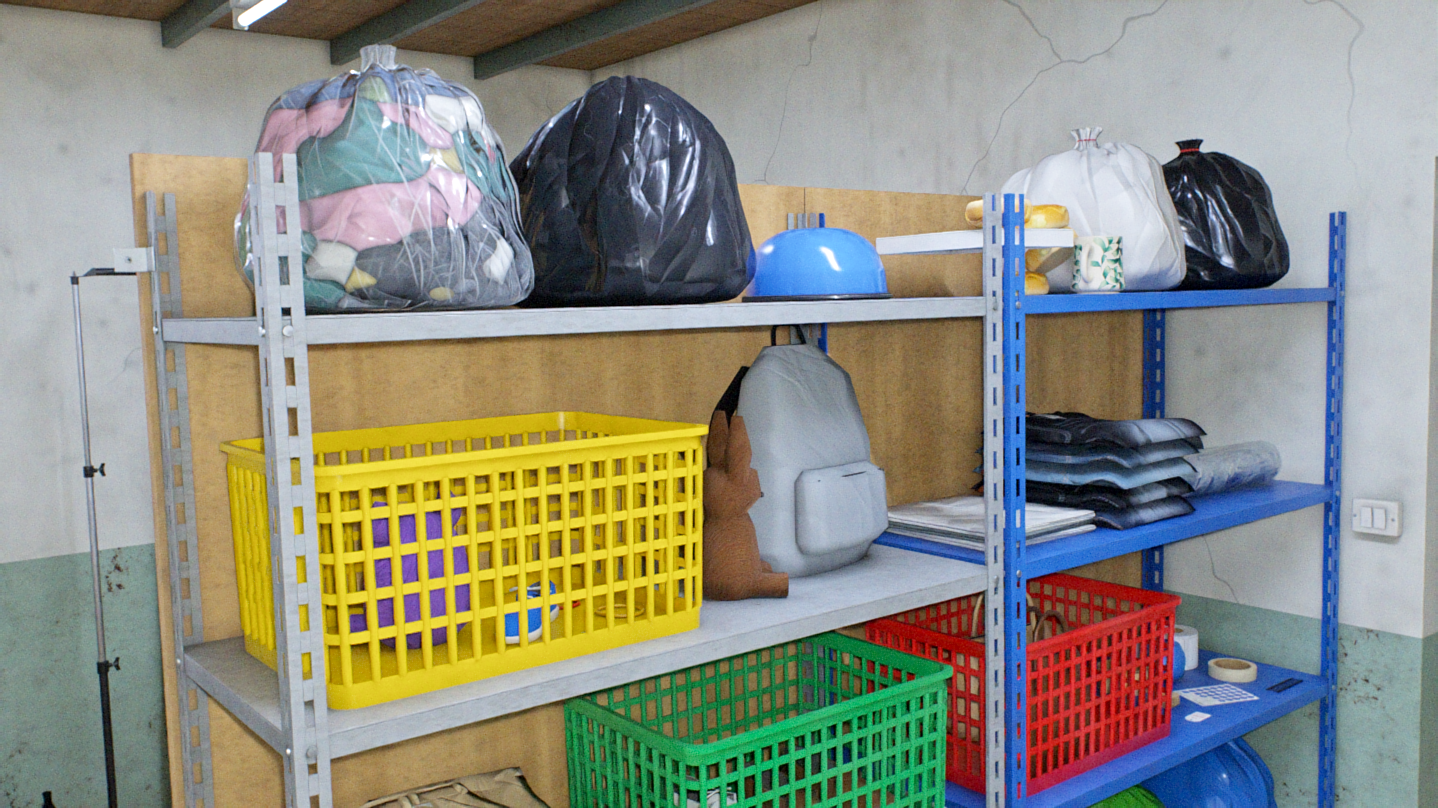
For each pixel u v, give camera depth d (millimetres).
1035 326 2667
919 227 2420
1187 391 2916
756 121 4093
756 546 1764
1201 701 2533
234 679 1436
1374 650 2615
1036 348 2674
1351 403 2614
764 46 4032
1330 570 2646
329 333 1224
